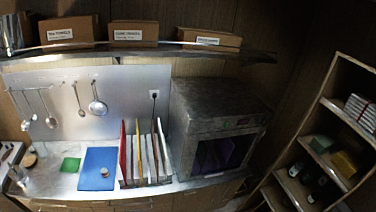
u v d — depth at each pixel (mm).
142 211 1267
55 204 950
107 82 1156
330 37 1082
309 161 1279
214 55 870
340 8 917
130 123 1424
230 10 1078
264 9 1122
